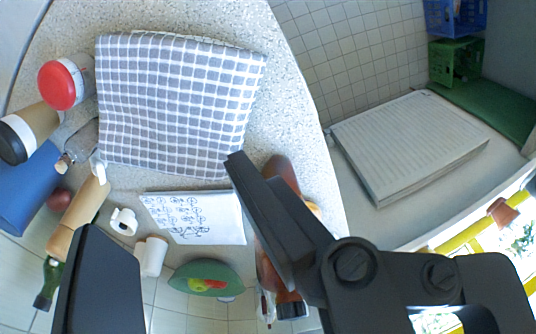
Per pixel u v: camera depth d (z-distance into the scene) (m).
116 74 0.126
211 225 0.359
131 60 0.121
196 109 0.155
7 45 0.095
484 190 0.491
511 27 0.418
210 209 0.328
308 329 0.523
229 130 0.172
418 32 0.817
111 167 0.263
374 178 0.742
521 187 0.372
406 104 0.939
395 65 0.986
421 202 0.647
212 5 0.145
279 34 0.174
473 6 0.533
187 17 0.150
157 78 0.133
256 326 0.602
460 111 0.797
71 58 0.122
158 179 0.291
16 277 0.141
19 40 0.100
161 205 0.314
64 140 0.212
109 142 0.160
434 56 0.905
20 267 0.156
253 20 0.161
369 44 0.904
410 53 0.921
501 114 0.578
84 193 0.226
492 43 0.599
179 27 0.155
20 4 0.075
